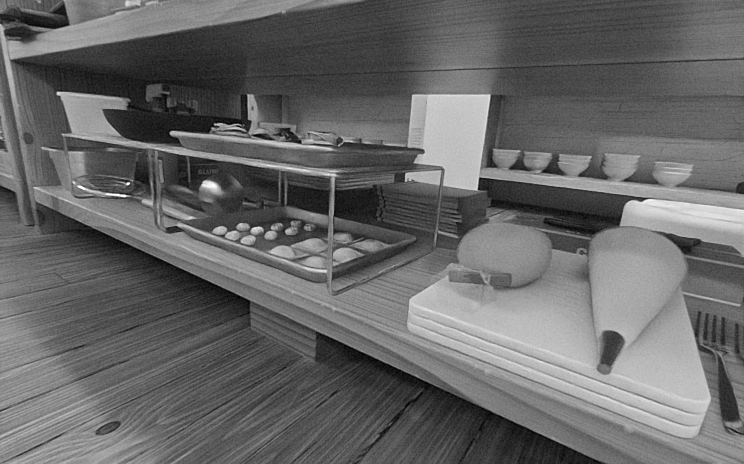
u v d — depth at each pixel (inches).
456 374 12.92
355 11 13.32
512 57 18.57
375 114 98.44
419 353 13.66
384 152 18.95
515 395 11.83
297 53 21.37
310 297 16.62
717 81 20.73
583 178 66.21
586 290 16.52
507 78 24.52
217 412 16.24
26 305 24.00
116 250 35.04
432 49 18.11
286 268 18.86
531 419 11.67
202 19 17.15
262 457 14.19
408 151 20.82
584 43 15.24
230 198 28.55
